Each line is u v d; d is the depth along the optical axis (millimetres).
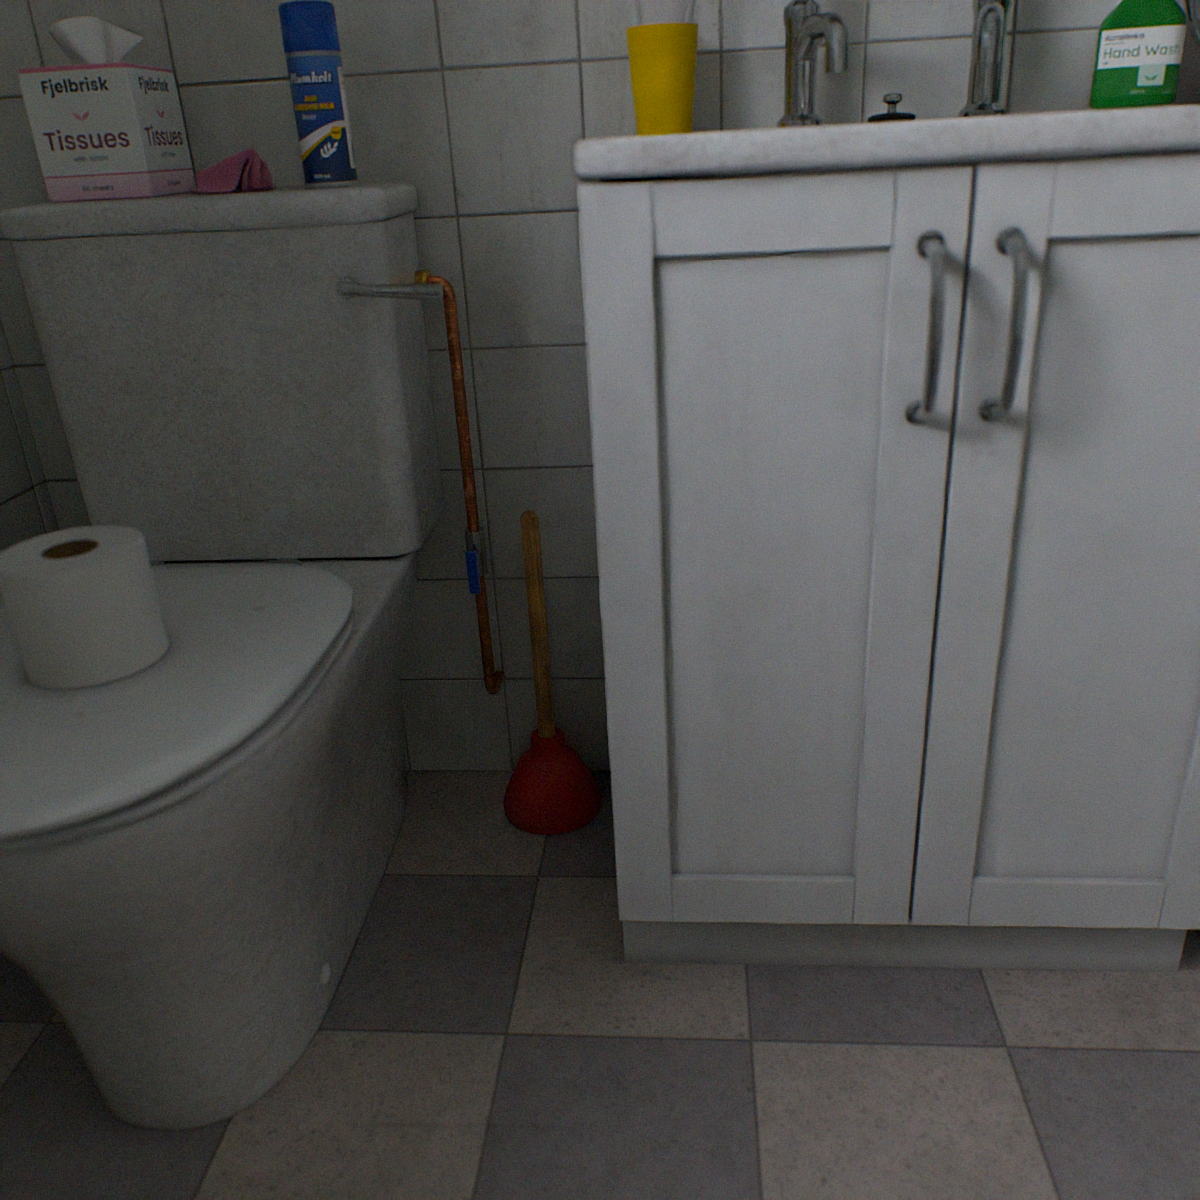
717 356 837
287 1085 1028
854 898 1035
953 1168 910
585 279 813
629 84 1139
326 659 924
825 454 862
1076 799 977
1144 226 766
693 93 1074
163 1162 956
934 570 888
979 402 827
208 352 1101
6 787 707
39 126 1053
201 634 911
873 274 802
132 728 768
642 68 1049
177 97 1136
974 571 885
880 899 1033
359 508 1162
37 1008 1139
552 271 1227
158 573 1053
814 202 777
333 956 1117
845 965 1134
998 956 1112
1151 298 793
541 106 1155
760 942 1131
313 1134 975
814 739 974
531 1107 990
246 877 874
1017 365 770
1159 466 844
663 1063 1029
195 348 1101
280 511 1171
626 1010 1093
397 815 1372
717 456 870
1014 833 998
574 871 1305
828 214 780
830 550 896
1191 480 847
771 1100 983
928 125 740
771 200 779
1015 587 896
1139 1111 952
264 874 903
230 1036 956
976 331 805
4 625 954
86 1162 960
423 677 1466
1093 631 907
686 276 814
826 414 849
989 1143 930
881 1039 1042
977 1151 924
